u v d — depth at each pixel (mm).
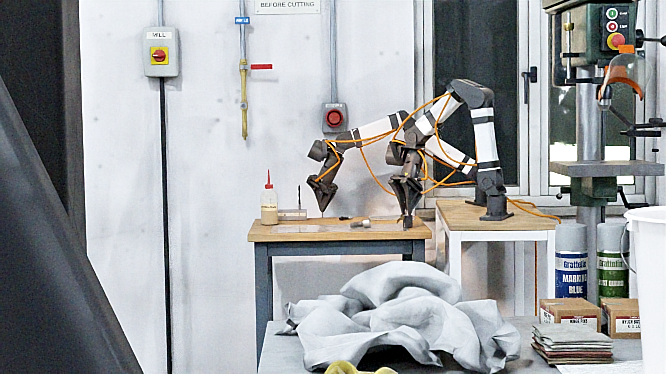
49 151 280
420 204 4314
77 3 297
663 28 4235
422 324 2038
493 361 1905
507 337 1926
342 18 4211
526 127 4311
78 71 297
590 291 3708
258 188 4253
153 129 4229
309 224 3818
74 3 293
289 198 4258
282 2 4199
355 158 4251
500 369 1860
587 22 3408
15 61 278
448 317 1949
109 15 4195
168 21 4200
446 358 1990
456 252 3369
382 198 4264
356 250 3597
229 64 4216
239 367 4303
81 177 298
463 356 1863
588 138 3671
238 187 4251
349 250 3597
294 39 4213
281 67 4220
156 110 4224
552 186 4332
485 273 4293
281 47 4215
